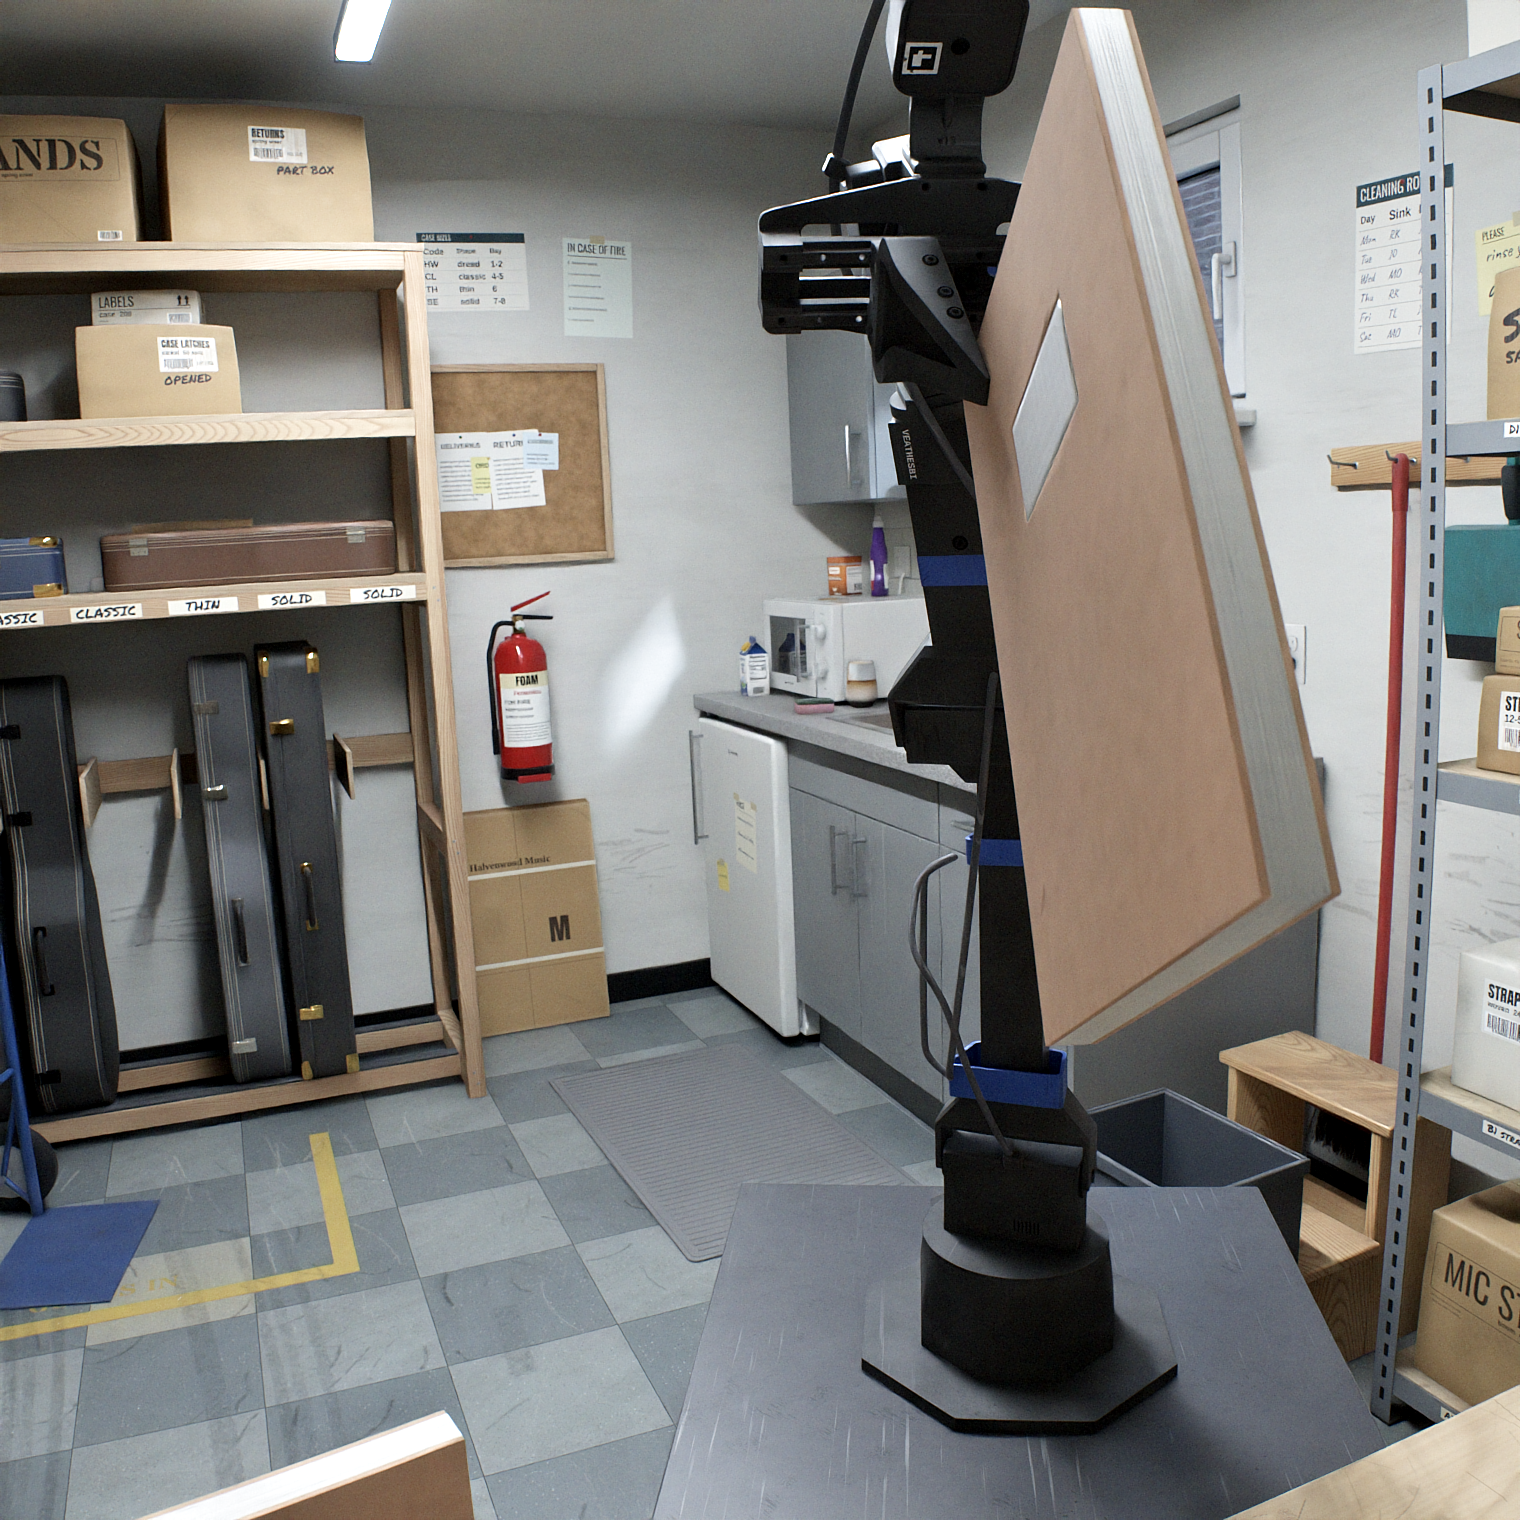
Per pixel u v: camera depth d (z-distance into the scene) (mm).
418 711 3588
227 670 3126
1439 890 2256
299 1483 332
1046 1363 810
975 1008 2642
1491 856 2148
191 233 2849
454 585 3639
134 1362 2222
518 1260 2538
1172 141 2747
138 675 3369
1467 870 2196
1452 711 2196
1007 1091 832
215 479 3375
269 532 3020
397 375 3449
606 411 3707
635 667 3861
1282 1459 735
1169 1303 902
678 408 3804
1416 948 1796
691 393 3813
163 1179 2916
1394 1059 2382
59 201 2748
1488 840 2151
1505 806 1643
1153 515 285
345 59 2598
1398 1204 1859
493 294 3568
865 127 3820
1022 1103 830
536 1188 2829
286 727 3082
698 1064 3454
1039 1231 839
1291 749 247
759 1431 794
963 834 2621
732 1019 3786
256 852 3195
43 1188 2765
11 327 3148
